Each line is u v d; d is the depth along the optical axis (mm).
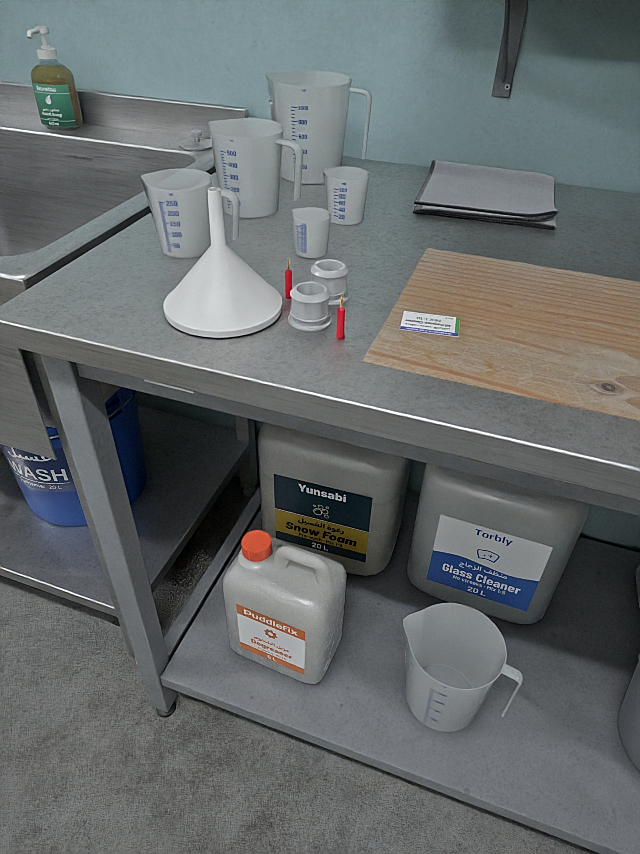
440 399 546
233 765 1160
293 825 1085
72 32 1153
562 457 499
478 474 588
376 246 801
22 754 1168
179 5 1060
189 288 623
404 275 737
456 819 1098
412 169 1054
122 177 1180
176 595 1448
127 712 1233
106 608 1197
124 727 1210
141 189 1181
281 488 1202
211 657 1155
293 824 1087
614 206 934
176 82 1142
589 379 574
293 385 558
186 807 1104
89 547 1299
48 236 1323
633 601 1270
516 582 1140
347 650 1172
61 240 797
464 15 930
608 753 1035
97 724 1214
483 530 1094
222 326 613
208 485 1448
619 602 1267
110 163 1172
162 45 1111
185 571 1502
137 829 1076
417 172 1042
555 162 1006
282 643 1054
